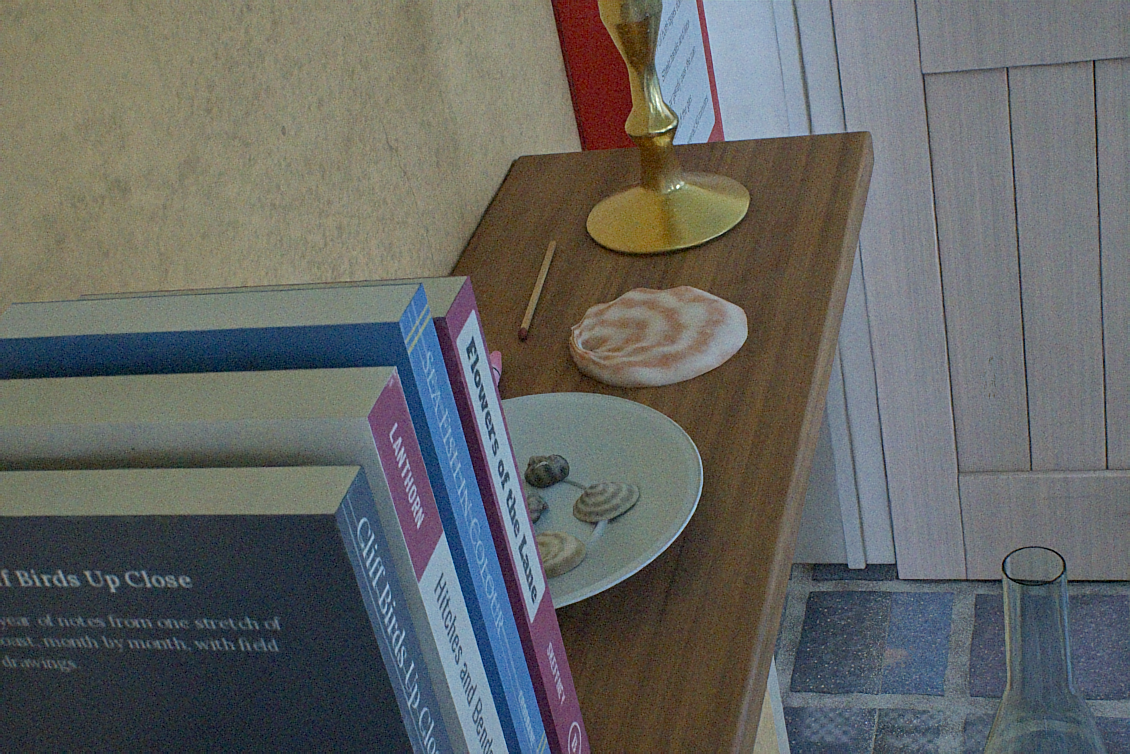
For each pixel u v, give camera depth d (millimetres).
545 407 746
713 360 783
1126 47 2141
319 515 403
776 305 818
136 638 443
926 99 2253
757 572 653
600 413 735
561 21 1106
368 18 824
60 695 463
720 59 2329
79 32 590
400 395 441
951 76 2227
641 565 637
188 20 661
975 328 2428
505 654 511
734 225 890
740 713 592
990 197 2310
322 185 770
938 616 2624
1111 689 2428
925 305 2413
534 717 534
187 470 431
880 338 2461
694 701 601
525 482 723
